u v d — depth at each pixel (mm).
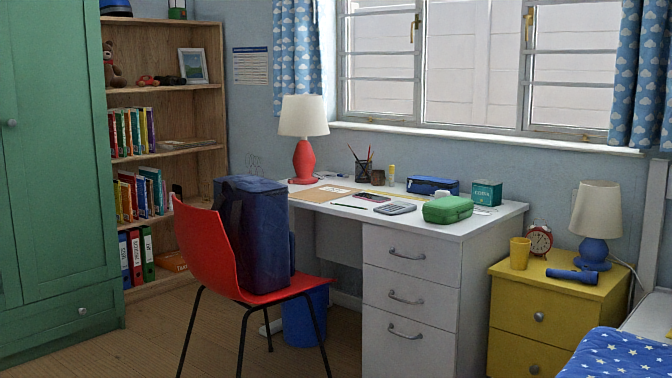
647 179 1986
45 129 2366
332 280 2140
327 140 2948
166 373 2391
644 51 1774
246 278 2075
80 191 2519
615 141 1896
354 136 2827
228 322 2869
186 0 3436
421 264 2003
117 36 3101
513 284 1973
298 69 2761
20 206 2322
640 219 2023
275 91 2923
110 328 2760
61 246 2485
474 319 2052
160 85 3202
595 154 2090
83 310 2560
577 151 2132
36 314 2438
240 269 2099
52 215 2437
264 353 2562
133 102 3230
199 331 2772
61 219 2470
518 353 2002
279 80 2907
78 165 2496
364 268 2180
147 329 2790
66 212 2483
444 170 2525
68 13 2369
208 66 3390
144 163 3337
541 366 1952
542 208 2259
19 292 2363
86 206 2549
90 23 2439
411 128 2702
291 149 3131
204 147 3311
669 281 1991
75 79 2433
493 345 2064
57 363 2460
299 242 2789
